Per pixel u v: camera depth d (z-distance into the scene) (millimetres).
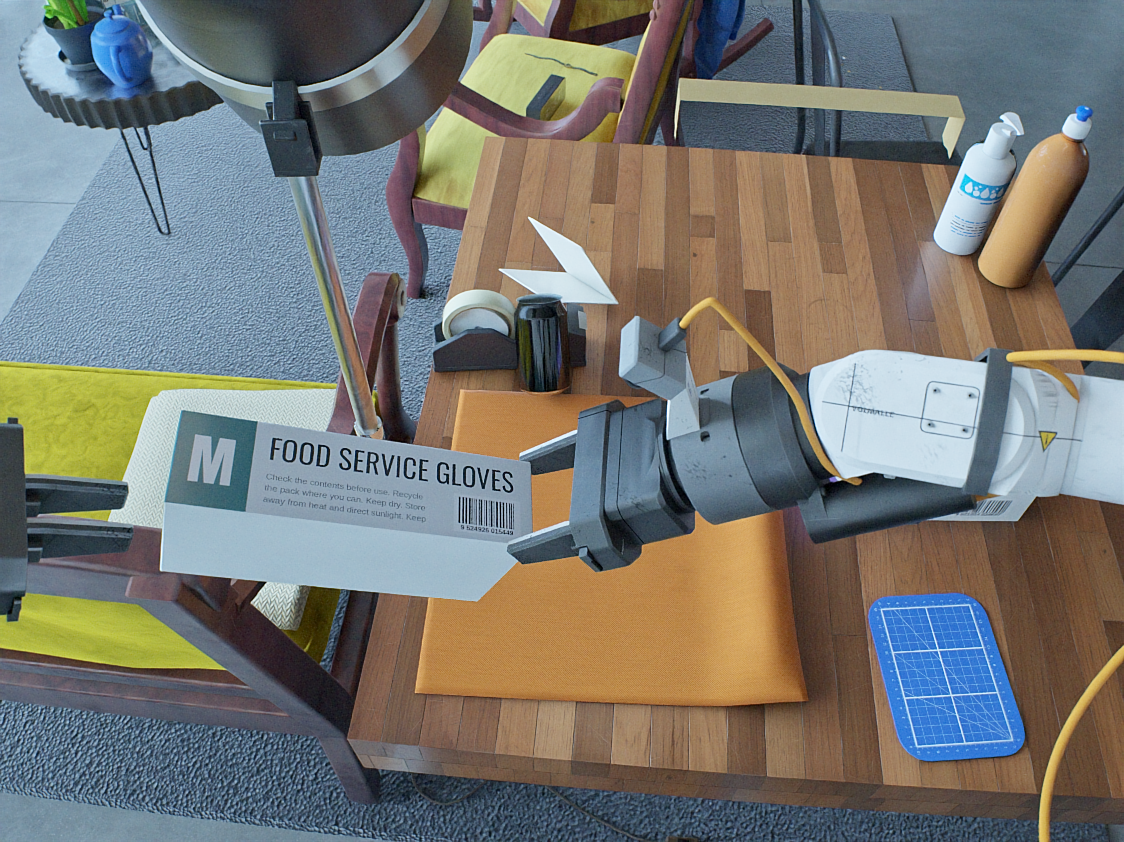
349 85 775
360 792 1489
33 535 505
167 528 570
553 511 1042
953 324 1229
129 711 1379
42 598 894
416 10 758
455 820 1539
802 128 1942
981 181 1211
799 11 1743
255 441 578
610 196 1391
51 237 2473
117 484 555
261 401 1522
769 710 902
